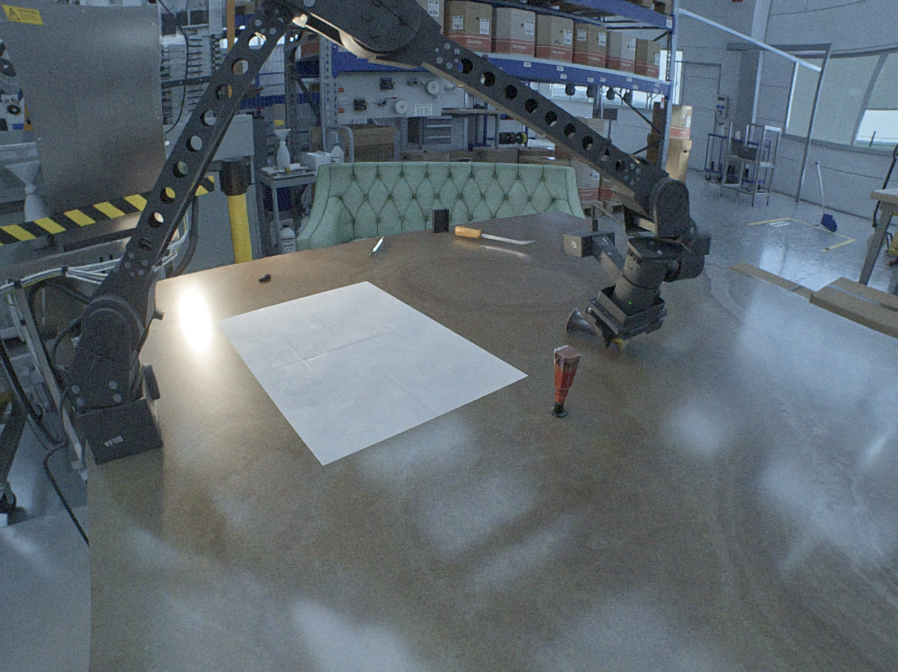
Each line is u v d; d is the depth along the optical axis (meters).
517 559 0.391
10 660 0.848
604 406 0.592
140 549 0.368
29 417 1.633
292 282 0.947
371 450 0.518
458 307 0.848
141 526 0.393
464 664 0.302
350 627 0.328
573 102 11.394
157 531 0.391
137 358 0.505
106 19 0.937
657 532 0.409
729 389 0.620
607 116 5.551
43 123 0.954
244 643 0.304
